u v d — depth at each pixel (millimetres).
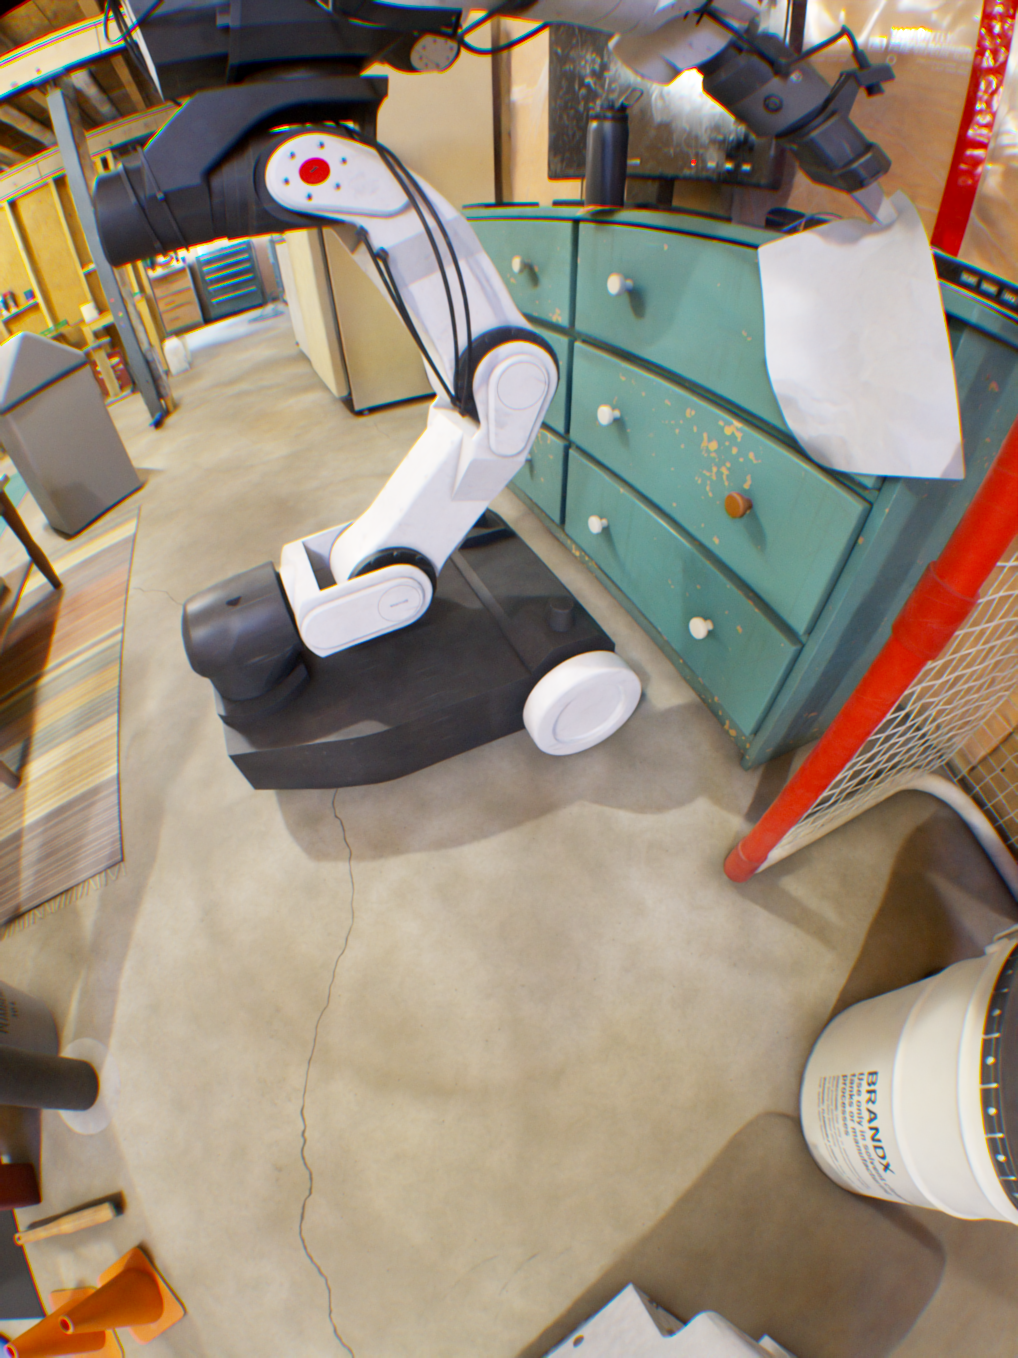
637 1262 585
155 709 1021
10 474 2159
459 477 628
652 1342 390
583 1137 669
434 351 486
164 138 138
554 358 514
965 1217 385
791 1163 637
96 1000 736
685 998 755
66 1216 536
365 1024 740
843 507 479
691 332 511
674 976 771
